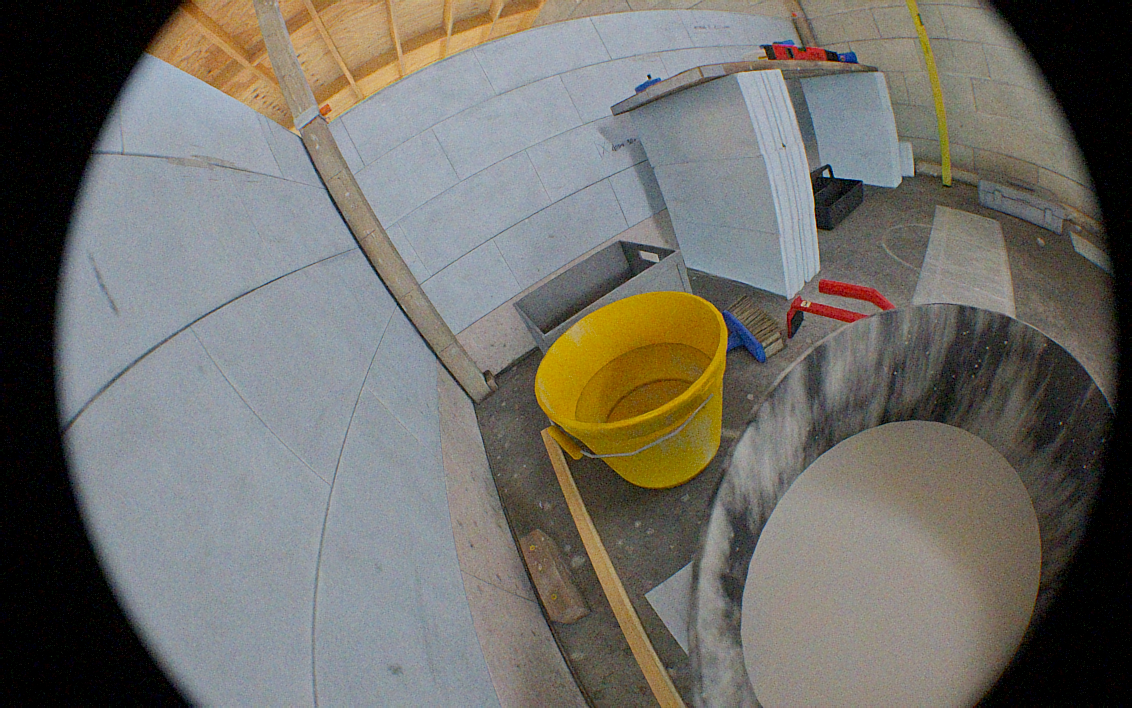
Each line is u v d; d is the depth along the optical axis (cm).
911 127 88.0
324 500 20.6
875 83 70.3
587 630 38.3
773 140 56.8
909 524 17.0
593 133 92.4
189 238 13.1
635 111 80.6
